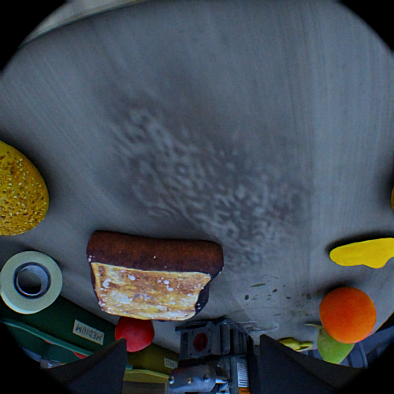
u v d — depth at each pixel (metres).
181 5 0.072
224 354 0.265
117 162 0.119
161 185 0.130
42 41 0.076
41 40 0.076
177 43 0.081
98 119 0.102
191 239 0.166
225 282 0.215
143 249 0.154
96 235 0.153
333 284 0.225
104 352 0.070
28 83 0.088
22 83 0.088
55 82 0.089
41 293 0.173
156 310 0.203
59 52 0.080
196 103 0.097
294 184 0.130
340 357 0.253
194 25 0.077
